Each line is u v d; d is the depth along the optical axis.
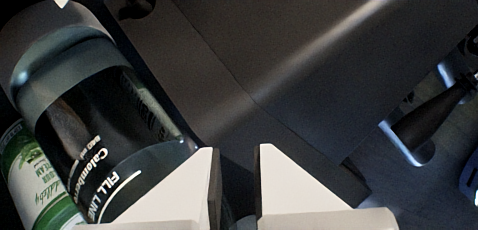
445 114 0.558
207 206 0.180
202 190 0.175
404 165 3.317
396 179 3.365
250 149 0.472
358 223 0.142
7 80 0.480
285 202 0.163
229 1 0.487
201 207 0.164
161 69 0.473
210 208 0.180
